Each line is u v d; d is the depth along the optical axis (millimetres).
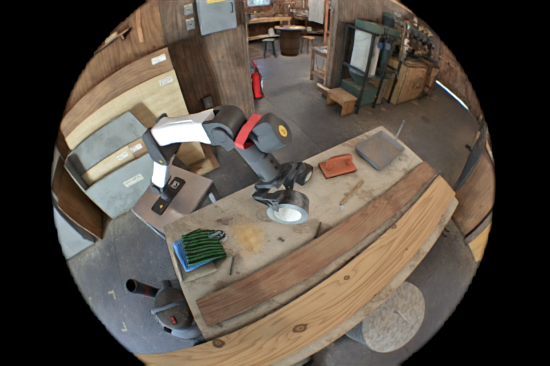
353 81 2449
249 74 1888
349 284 507
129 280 700
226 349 399
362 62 2016
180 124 395
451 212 634
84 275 1156
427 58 2571
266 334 432
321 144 2139
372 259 547
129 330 947
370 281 505
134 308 1099
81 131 1017
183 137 421
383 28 1569
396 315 674
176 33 1188
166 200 777
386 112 2586
